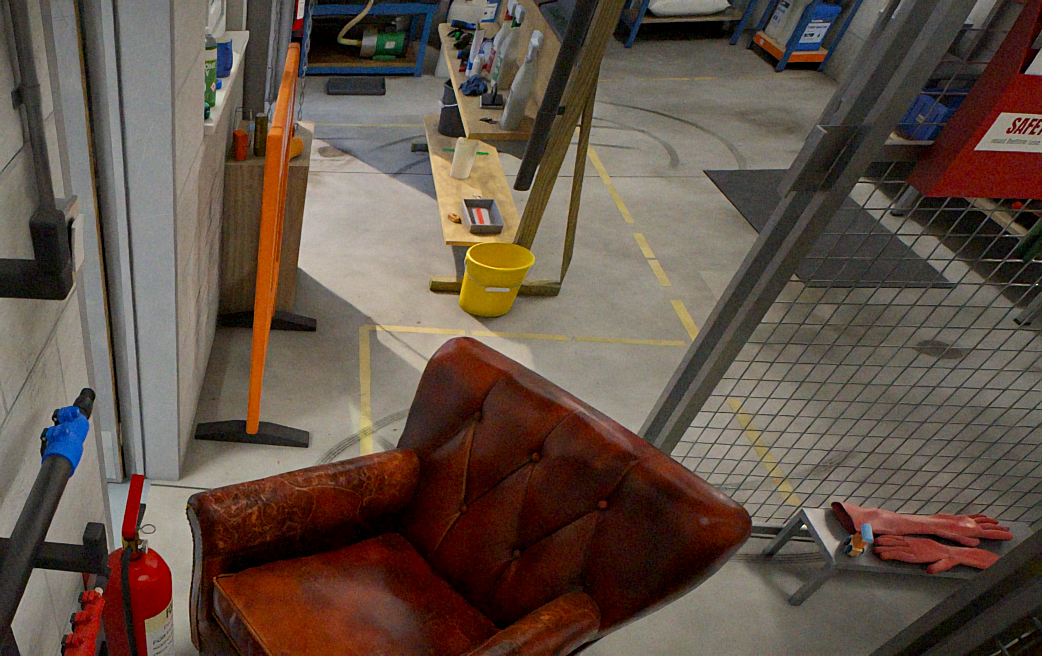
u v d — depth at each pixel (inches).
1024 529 79.38
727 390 110.06
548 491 53.30
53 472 31.11
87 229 72.99
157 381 87.88
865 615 81.51
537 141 110.46
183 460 102.31
